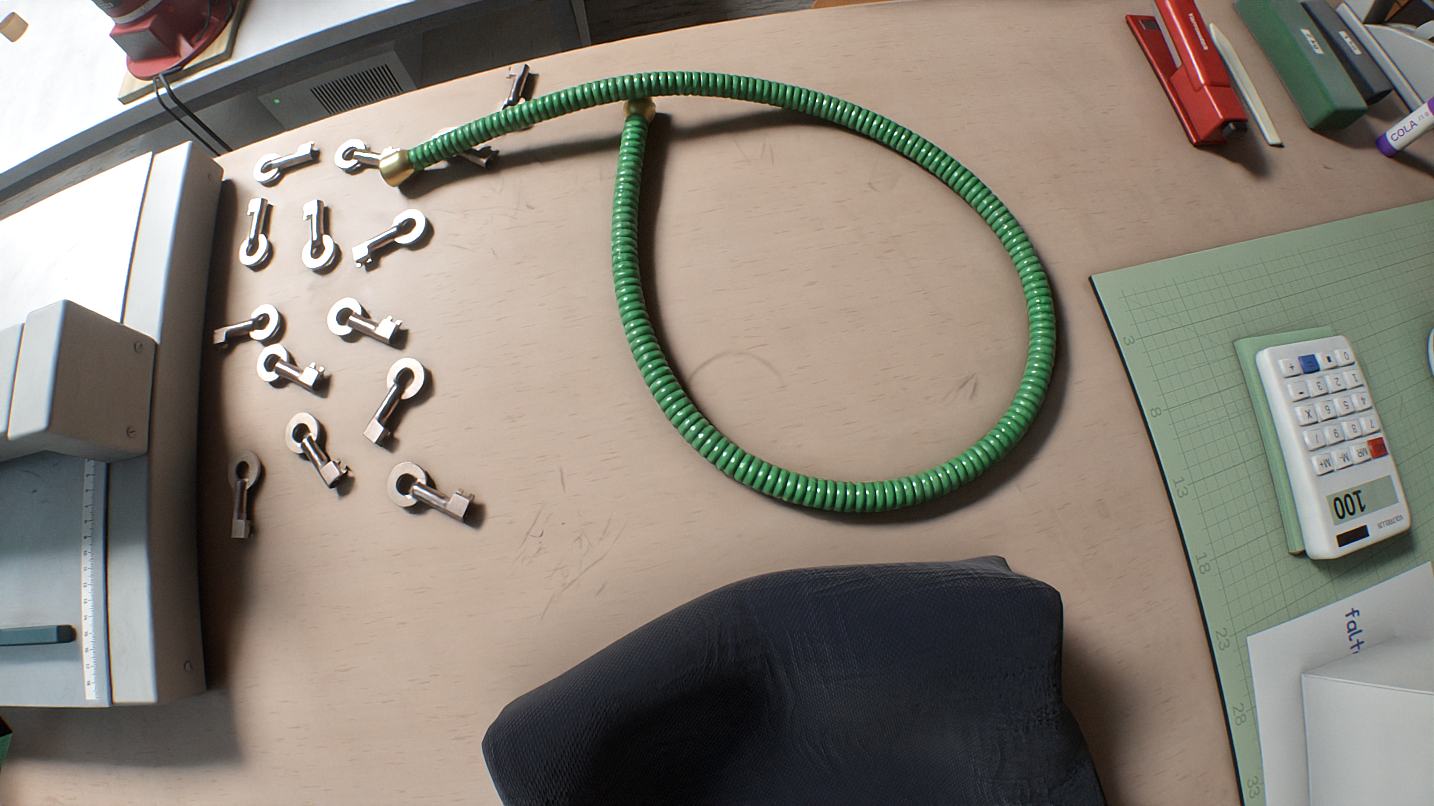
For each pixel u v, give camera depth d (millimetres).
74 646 264
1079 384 347
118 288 339
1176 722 279
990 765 241
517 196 403
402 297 383
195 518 331
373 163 413
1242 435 325
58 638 255
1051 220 383
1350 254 362
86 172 1672
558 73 437
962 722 242
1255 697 273
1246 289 356
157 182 370
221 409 364
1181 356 344
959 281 371
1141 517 319
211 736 296
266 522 339
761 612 278
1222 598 295
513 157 414
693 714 255
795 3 1696
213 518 340
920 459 338
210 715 300
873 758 267
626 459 345
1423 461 307
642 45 442
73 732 293
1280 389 312
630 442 348
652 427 350
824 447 342
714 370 359
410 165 394
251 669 310
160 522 300
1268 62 432
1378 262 359
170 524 308
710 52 437
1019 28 441
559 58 442
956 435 341
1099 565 312
